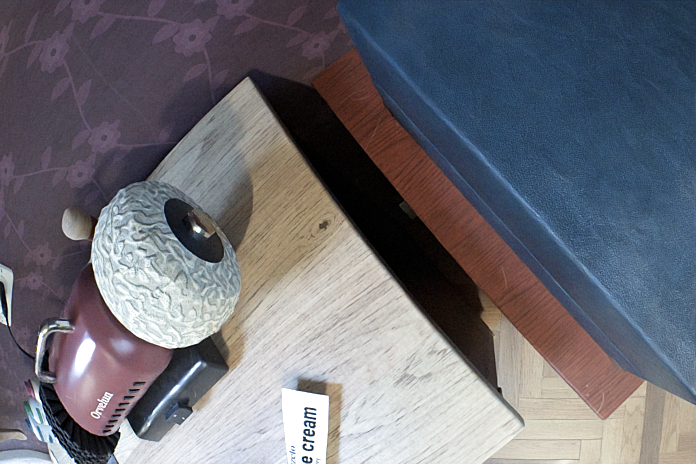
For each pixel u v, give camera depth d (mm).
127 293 161
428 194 430
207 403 278
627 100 245
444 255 1212
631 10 263
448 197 430
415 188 431
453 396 290
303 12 368
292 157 333
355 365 294
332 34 428
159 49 257
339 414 284
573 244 223
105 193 299
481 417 287
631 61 252
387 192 959
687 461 1063
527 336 398
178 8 244
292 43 392
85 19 158
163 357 215
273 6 331
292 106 475
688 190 232
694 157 237
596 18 260
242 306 301
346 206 462
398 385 291
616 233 225
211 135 338
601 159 235
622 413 1106
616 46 254
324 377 291
